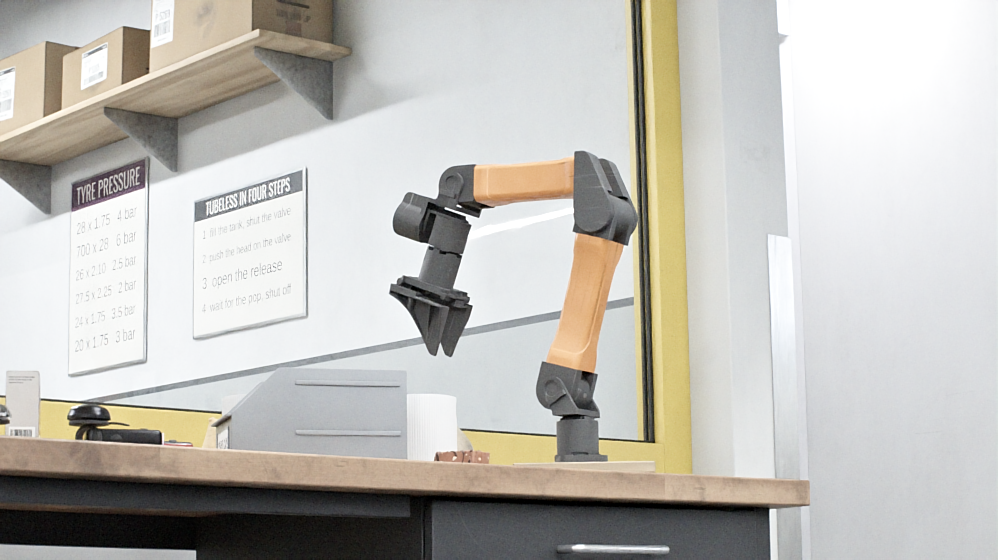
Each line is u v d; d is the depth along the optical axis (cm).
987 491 510.6
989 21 523.2
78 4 626.7
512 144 465.3
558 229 451.0
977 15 526.4
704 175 419.0
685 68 425.9
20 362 633.0
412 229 324.2
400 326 490.0
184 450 245.3
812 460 555.7
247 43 502.7
